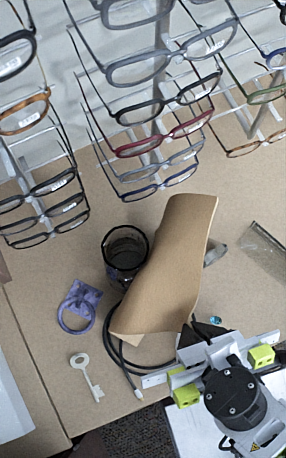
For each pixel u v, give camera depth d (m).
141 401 0.925
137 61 0.492
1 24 0.601
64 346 0.947
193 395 0.692
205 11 0.761
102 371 0.937
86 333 0.953
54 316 0.960
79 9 0.639
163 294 0.786
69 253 0.986
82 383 0.932
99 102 0.894
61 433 0.912
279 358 1.479
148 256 0.797
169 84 0.941
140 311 0.792
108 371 0.937
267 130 1.041
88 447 1.224
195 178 1.018
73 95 0.835
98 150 1.032
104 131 1.011
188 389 0.700
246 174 1.020
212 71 0.963
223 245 0.935
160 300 0.790
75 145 1.013
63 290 0.970
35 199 0.790
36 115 0.507
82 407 0.923
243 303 0.964
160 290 0.784
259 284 0.972
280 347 1.687
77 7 0.633
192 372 0.693
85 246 0.989
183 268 0.762
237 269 0.978
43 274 0.977
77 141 1.000
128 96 0.716
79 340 0.950
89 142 1.028
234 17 0.513
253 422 0.560
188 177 0.933
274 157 1.028
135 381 0.933
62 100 0.835
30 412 0.920
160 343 0.948
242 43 0.905
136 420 1.637
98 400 0.921
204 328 0.769
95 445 1.344
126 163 1.025
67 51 0.715
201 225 0.750
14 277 0.976
